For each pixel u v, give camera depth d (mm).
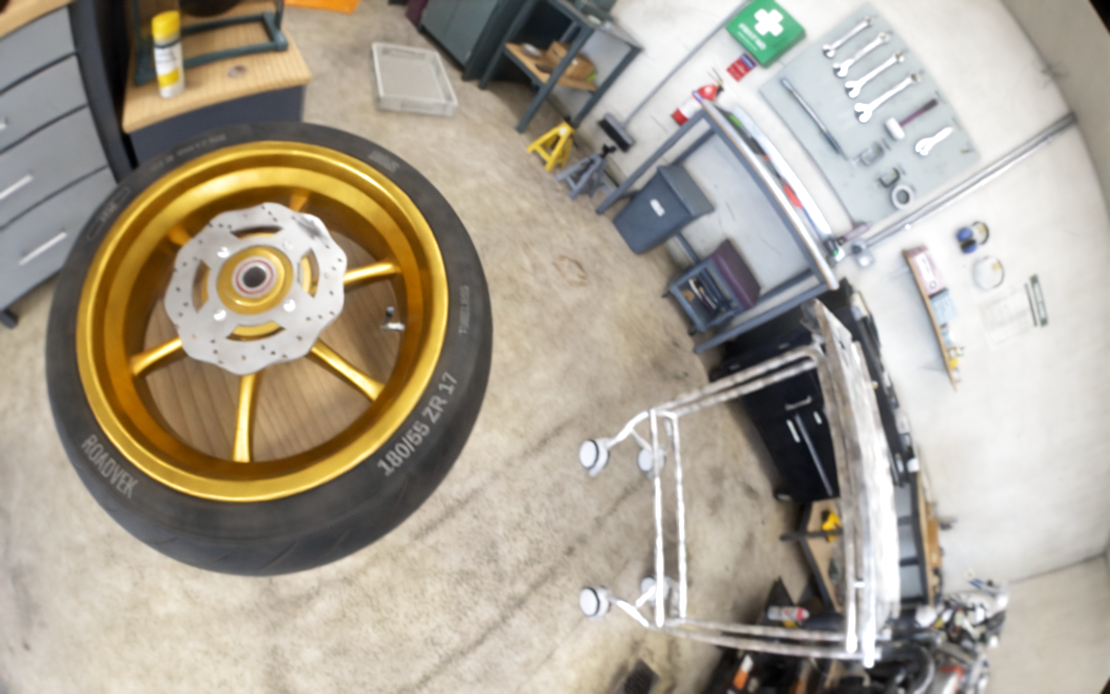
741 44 1281
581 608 1053
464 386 389
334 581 747
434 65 1704
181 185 284
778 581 1330
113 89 355
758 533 1713
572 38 1784
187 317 255
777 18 1020
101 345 198
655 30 1509
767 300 1858
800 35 1026
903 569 1736
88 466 146
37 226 272
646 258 2011
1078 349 542
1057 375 681
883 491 624
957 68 612
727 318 2028
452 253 451
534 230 1606
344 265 371
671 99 1699
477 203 1488
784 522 1899
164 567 496
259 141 350
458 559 947
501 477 1117
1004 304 887
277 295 320
